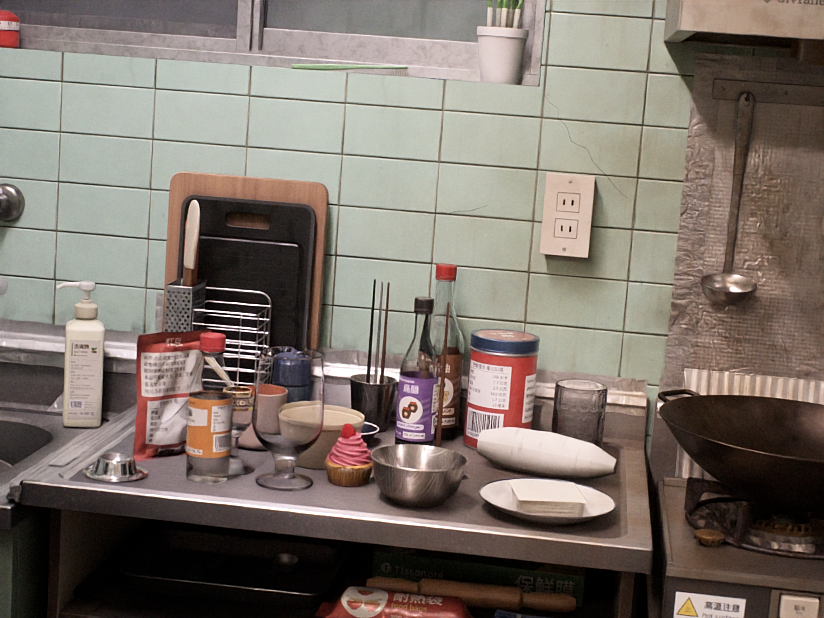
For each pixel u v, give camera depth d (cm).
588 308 232.2
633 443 232.7
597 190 229.4
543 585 216.7
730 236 226.6
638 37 225.2
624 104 226.9
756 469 187.9
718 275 227.7
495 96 229.3
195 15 242.2
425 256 234.4
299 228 230.1
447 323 215.2
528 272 232.8
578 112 228.0
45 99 238.7
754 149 225.3
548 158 229.6
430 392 219.4
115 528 221.1
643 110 226.8
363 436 219.5
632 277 230.6
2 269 243.8
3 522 190.8
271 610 206.6
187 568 220.6
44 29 245.4
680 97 225.7
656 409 229.6
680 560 186.5
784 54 222.5
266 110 234.3
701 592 185.0
